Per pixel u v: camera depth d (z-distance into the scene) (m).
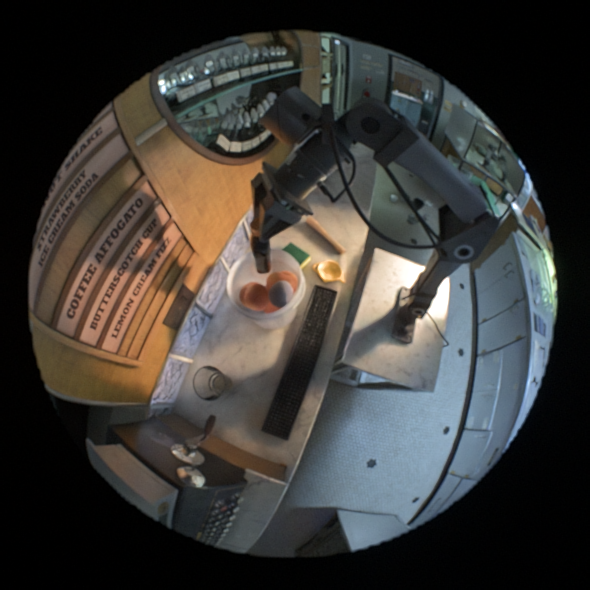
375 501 0.978
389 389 0.771
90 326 0.231
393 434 1.229
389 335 0.589
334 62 1.132
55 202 0.106
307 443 1.257
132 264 0.299
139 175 0.249
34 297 0.100
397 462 1.121
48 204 0.089
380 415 1.306
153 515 0.100
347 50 1.330
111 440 0.235
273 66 0.414
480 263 1.605
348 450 1.212
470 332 1.500
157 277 0.376
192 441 0.351
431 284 0.394
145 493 0.143
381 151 0.197
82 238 0.188
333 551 0.409
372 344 0.581
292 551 0.697
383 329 0.598
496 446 0.546
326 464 1.177
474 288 1.683
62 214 0.133
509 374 0.820
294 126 0.207
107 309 0.264
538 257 0.900
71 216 0.150
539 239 0.831
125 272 0.288
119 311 0.292
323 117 0.190
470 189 0.188
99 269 0.232
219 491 0.264
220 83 0.301
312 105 0.192
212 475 0.297
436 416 1.239
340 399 1.383
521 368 0.701
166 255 0.377
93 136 0.114
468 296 1.652
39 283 0.112
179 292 0.464
